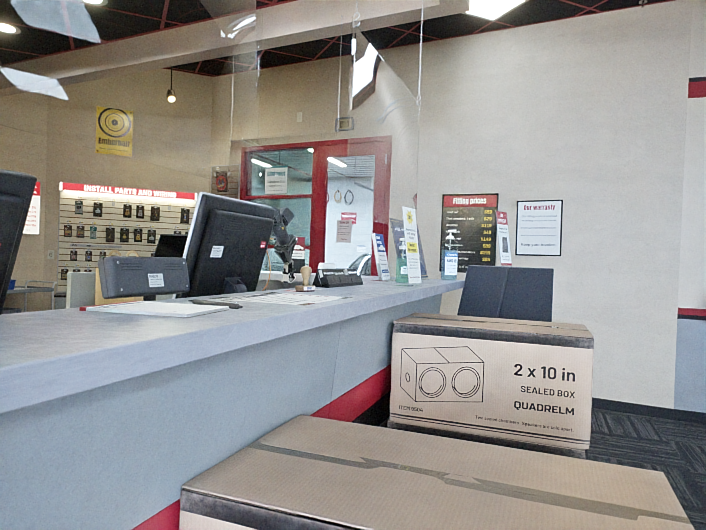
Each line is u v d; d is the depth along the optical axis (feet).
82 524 2.193
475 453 3.394
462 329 5.930
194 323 2.438
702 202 15.131
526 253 17.241
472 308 9.202
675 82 15.398
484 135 17.925
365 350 5.532
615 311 16.071
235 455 3.211
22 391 1.487
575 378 5.535
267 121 22.101
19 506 1.900
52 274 21.161
